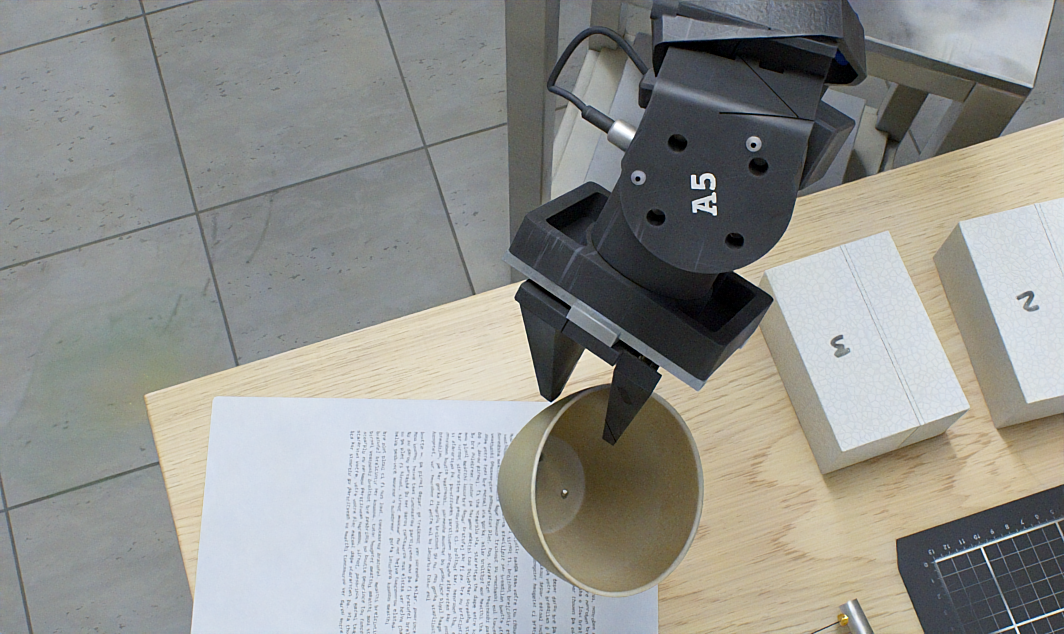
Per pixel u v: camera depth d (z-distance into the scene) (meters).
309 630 0.848
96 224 1.781
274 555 0.863
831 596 0.856
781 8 0.504
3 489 1.667
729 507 0.874
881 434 0.829
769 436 0.890
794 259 0.930
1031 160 0.954
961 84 1.009
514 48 1.173
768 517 0.872
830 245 0.933
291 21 1.880
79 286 1.753
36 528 1.652
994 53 0.988
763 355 0.907
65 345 1.727
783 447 0.887
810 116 0.475
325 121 1.830
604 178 1.530
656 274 0.577
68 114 1.832
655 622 0.850
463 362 0.905
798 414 0.889
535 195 1.437
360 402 0.896
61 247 1.770
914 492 0.878
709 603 0.855
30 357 1.722
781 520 0.872
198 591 0.856
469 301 0.919
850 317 0.853
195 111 1.834
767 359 0.907
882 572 0.861
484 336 0.911
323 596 0.855
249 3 1.889
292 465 0.882
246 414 0.893
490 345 0.909
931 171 0.951
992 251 0.867
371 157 1.813
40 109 1.835
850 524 0.871
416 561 0.862
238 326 1.736
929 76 1.013
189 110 1.835
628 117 1.554
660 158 0.483
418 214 1.787
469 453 0.885
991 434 0.890
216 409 0.894
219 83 1.848
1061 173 0.951
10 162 1.809
